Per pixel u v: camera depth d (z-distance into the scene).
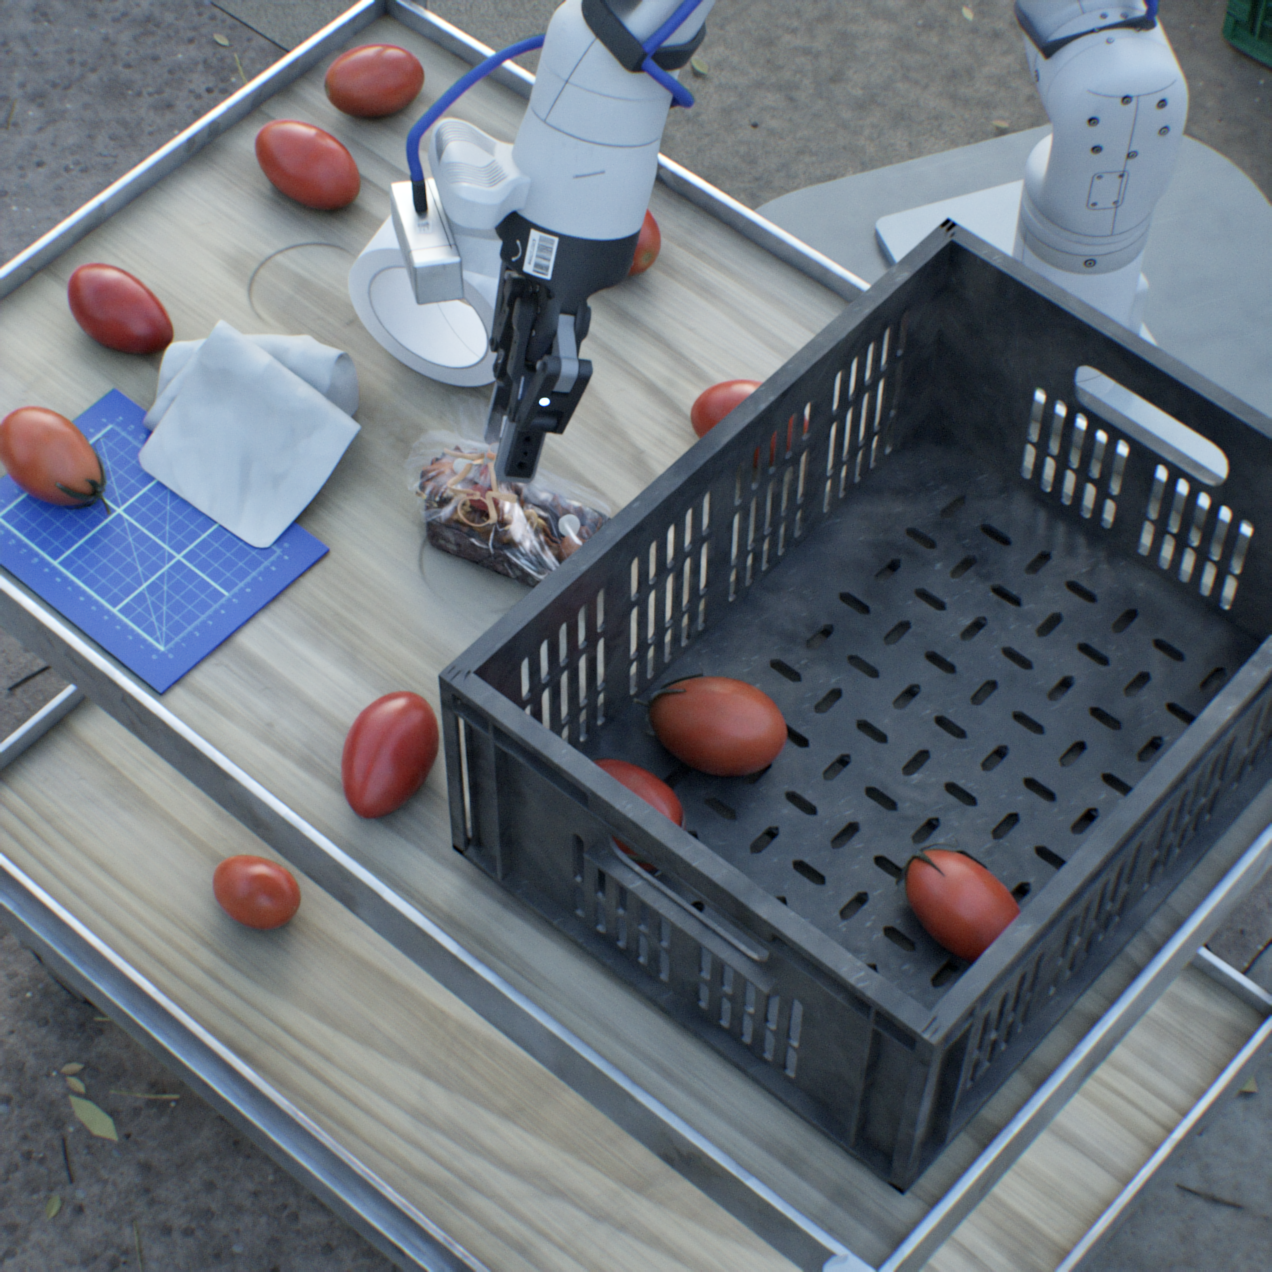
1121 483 1.594
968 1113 1.427
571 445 1.699
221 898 1.972
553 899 1.500
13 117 2.739
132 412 1.714
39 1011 2.177
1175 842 1.486
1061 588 1.618
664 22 1.425
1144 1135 1.891
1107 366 1.538
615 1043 1.470
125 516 1.668
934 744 1.558
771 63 2.773
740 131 2.718
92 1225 2.073
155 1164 2.102
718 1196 1.441
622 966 1.478
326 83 1.837
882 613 1.609
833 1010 1.350
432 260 1.476
